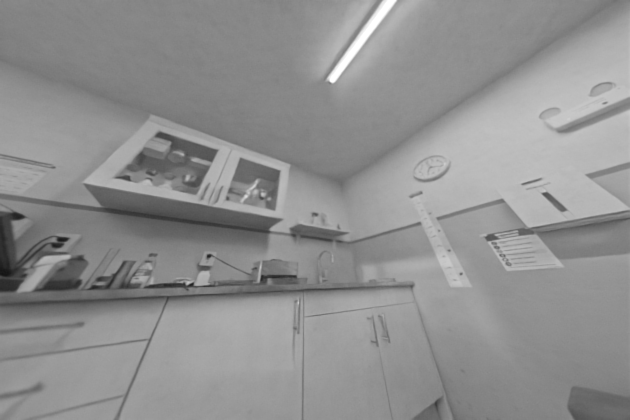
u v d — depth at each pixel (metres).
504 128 1.228
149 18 1.001
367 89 1.406
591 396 0.627
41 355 0.427
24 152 0.988
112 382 0.459
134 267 0.985
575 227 0.860
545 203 0.878
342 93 1.429
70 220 0.947
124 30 1.043
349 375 0.781
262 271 1.087
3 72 1.125
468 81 1.376
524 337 0.871
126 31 1.048
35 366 0.416
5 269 0.645
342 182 2.629
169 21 1.015
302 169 2.310
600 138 0.888
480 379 0.939
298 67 1.249
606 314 0.728
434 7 0.999
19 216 0.602
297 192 2.027
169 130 1.209
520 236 0.994
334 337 0.833
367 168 2.272
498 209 1.110
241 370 0.602
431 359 1.085
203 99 1.436
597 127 0.907
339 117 1.632
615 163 0.829
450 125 1.555
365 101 1.498
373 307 1.066
